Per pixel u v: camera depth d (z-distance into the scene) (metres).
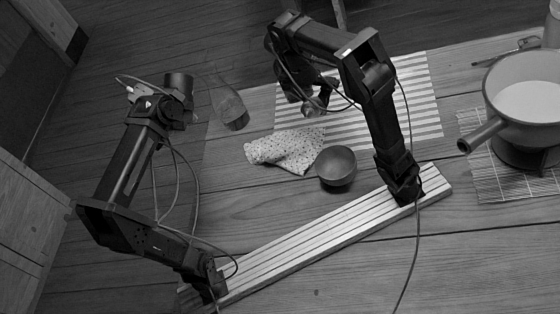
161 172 2.551
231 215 1.267
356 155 1.253
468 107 1.229
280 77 1.145
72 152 2.931
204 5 3.524
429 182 1.096
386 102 0.866
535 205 1.011
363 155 1.245
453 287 0.962
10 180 2.156
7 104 2.975
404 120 1.271
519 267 0.944
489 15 2.465
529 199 1.024
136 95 0.973
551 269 0.922
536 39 1.295
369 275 1.037
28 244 2.197
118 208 0.746
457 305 0.939
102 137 2.924
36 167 2.958
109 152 2.809
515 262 0.953
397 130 0.933
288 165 1.297
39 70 3.290
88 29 3.917
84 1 4.298
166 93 0.901
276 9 3.168
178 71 3.096
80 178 2.748
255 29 3.102
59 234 2.477
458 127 1.201
